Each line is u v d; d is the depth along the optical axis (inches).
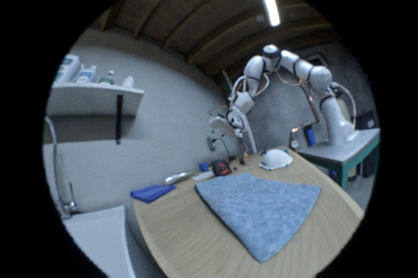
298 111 36.67
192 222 4.15
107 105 8.27
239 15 15.55
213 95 50.64
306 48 19.82
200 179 15.09
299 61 8.72
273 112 46.58
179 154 22.52
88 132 6.51
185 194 9.23
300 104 35.18
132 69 14.71
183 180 16.96
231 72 55.26
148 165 15.50
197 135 30.03
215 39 26.29
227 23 20.35
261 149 52.82
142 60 17.31
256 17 12.57
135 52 14.77
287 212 2.41
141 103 16.86
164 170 18.02
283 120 43.24
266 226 2.28
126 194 10.09
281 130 44.52
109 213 5.06
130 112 13.25
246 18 14.62
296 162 7.68
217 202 5.14
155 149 17.75
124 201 9.25
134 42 13.57
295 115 38.19
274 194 4.26
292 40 21.81
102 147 8.71
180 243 2.44
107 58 7.45
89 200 3.96
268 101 47.64
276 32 18.62
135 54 14.90
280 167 8.68
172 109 24.40
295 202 2.67
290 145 38.88
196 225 3.83
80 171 4.14
